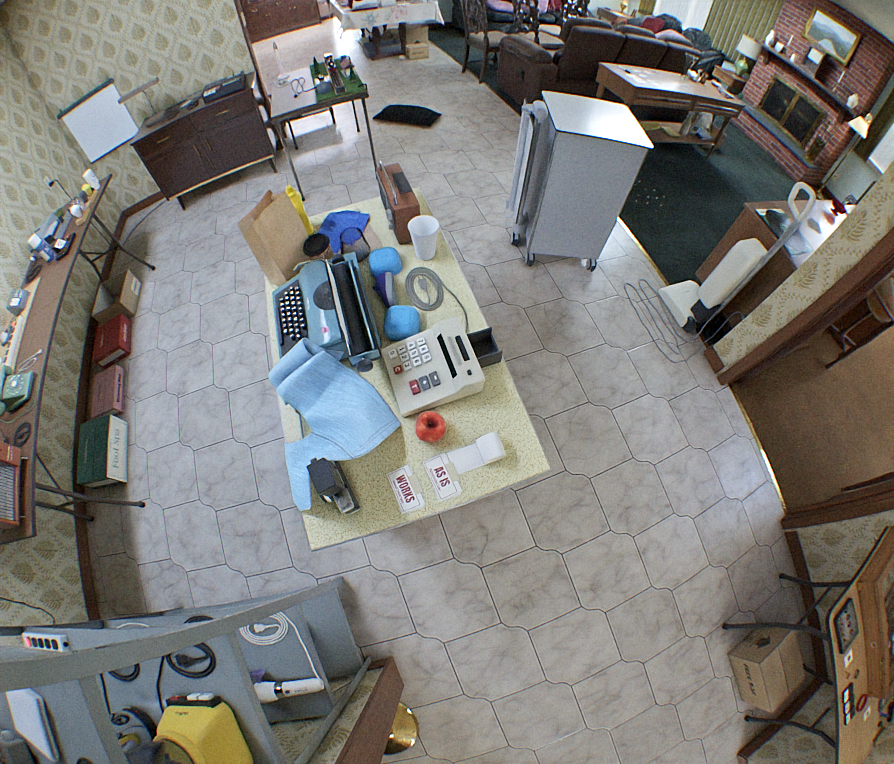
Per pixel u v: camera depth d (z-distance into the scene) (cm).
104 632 49.0
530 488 152.9
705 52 299.8
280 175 244.6
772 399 168.1
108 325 176.5
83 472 133.9
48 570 96.4
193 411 166.3
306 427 87.3
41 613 79.4
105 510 141.4
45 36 69.3
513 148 254.4
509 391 91.2
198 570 134.1
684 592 130.1
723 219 231.5
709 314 169.3
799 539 125.9
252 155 220.5
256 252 92.9
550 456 158.5
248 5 390.5
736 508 144.4
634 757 96.4
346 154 252.4
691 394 170.0
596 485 152.7
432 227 103.2
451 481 82.0
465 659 123.3
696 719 100.9
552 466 156.6
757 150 301.4
